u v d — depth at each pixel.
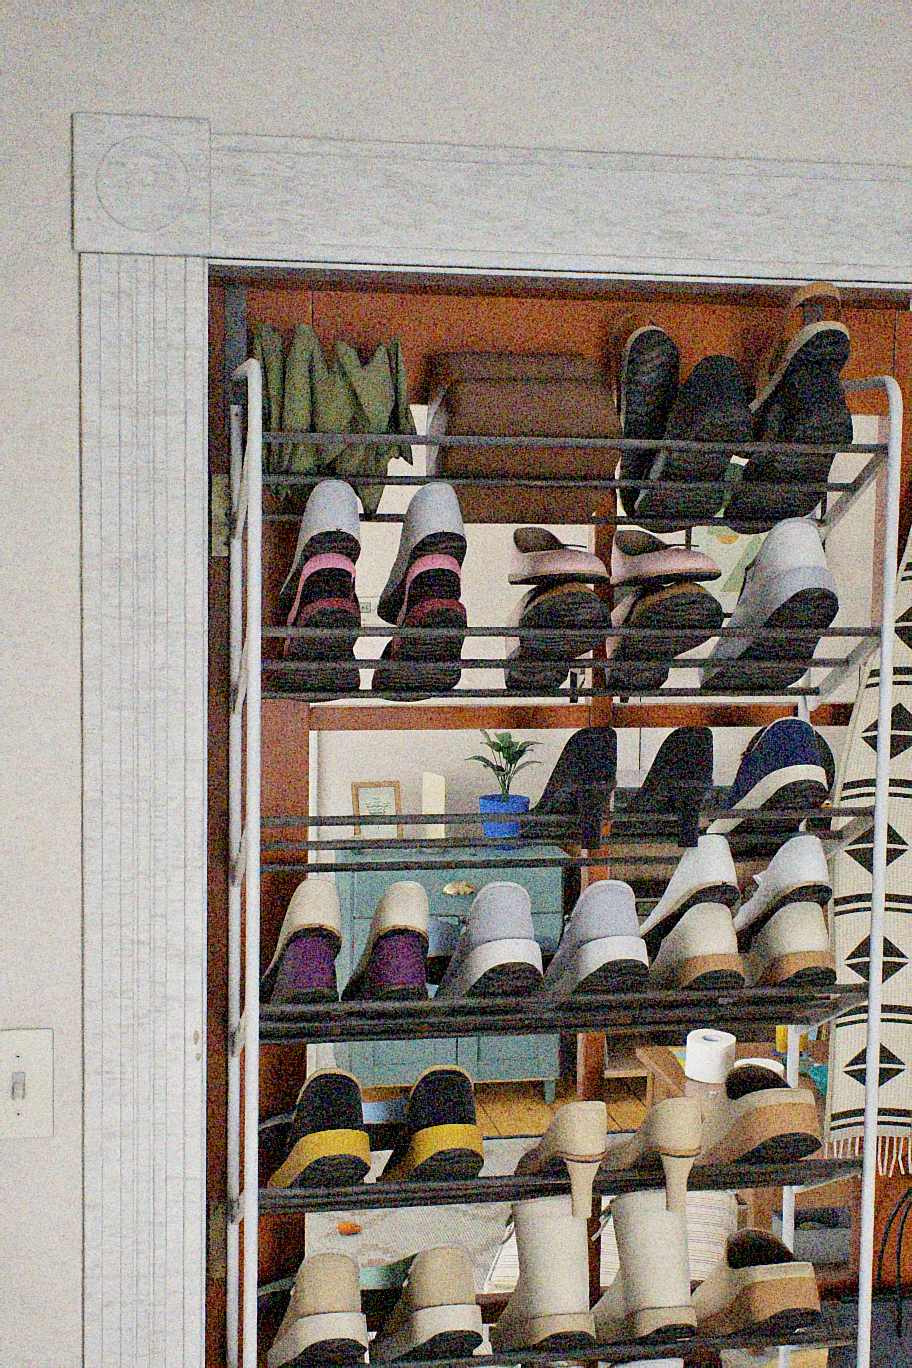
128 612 1.953
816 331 1.910
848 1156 2.185
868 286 2.086
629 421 2.040
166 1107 2.012
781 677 2.071
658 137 2.027
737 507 2.056
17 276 1.919
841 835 2.051
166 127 1.906
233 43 1.936
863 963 2.157
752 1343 2.004
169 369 1.940
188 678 1.968
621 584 2.026
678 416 1.950
